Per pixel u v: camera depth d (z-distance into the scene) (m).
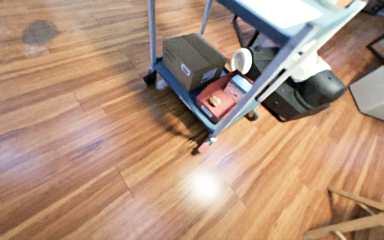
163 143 0.816
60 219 0.584
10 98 0.795
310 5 0.413
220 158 0.829
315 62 0.926
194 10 1.676
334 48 1.806
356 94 1.317
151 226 0.622
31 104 0.799
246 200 0.740
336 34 2.044
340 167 0.938
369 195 0.873
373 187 0.906
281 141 0.961
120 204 0.642
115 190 0.665
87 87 0.914
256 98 0.876
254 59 1.066
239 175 0.799
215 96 0.836
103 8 1.381
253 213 0.716
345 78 1.496
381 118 1.228
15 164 0.650
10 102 0.784
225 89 0.839
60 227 0.572
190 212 0.672
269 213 0.728
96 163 0.708
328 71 0.829
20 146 0.688
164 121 0.887
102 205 0.630
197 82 0.790
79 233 0.573
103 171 0.696
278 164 0.873
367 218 0.561
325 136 1.050
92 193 0.645
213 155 0.831
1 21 1.071
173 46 0.759
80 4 1.350
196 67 0.707
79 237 0.567
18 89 0.829
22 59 0.936
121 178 0.694
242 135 0.933
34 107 0.793
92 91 0.906
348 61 1.696
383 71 1.179
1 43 0.971
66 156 0.701
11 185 0.611
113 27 1.262
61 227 0.573
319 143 1.008
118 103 0.895
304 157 0.930
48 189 0.625
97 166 0.702
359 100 1.275
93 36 1.161
